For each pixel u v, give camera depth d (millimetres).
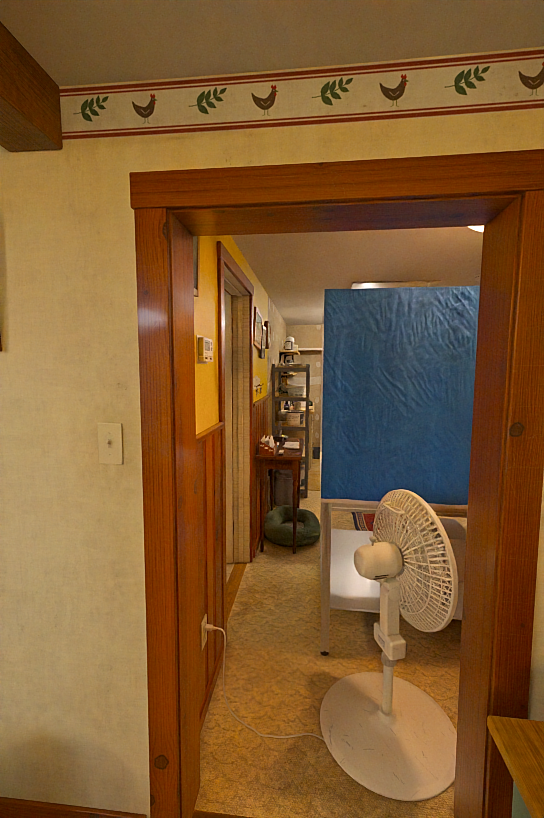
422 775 1349
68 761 1167
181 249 1059
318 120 919
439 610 1296
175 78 946
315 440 6311
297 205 943
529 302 890
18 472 1095
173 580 1055
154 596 1065
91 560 1096
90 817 1160
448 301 1681
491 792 1012
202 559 1551
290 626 2141
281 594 2442
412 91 891
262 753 1442
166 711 1095
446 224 1057
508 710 987
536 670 987
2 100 812
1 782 1200
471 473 1121
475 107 880
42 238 1021
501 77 869
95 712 1141
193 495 1197
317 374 6205
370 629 2121
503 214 957
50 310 1038
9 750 1186
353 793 1311
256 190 930
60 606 1121
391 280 3071
